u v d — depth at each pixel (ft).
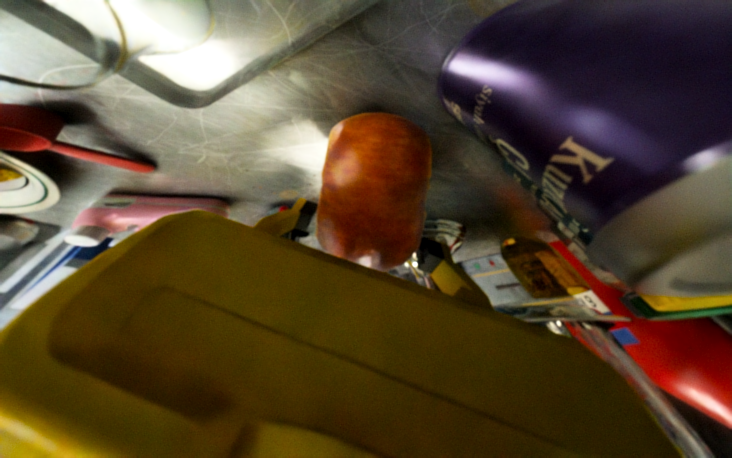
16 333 0.179
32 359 0.166
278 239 0.354
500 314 0.318
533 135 0.294
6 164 0.636
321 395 0.203
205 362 0.206
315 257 0.336
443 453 0.186
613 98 0.219
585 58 0.255
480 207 0.976
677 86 0.186
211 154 0.673
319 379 0.213
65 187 0.747
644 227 0.178
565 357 0.278
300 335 0.237
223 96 0.486
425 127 0.640
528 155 0.311
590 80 0.242
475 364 0.249
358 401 0.204
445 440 0.194
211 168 0.717
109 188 0.762
